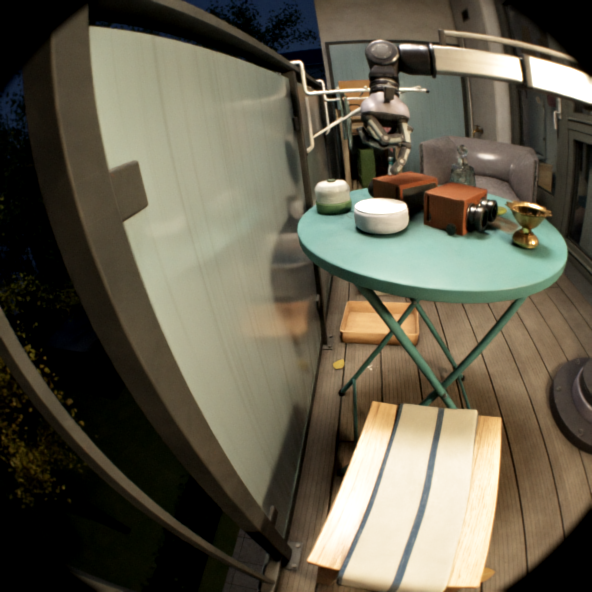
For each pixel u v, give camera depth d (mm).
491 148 1744
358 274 451
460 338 1287
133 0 155
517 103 1995
